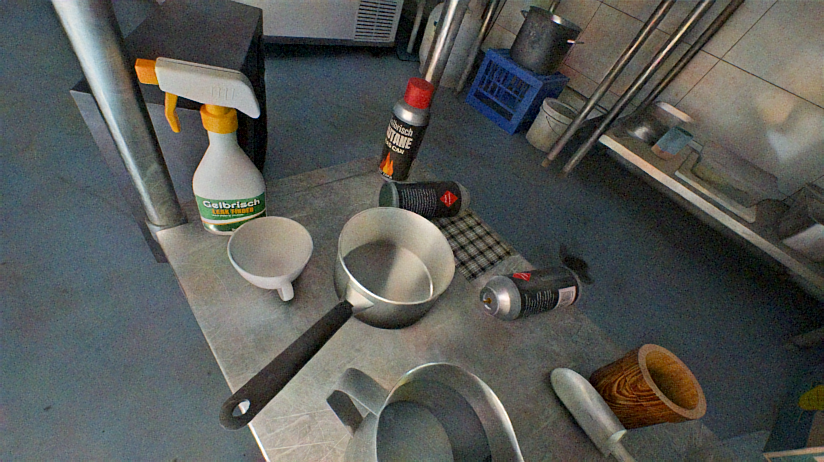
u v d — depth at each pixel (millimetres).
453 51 1553
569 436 393
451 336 436
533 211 1151
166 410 476
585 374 462
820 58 1155
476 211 1046
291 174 897
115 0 1251
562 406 417
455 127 1418
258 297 391
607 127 1199
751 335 1051
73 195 658
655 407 364
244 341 353
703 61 1371
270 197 505
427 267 495
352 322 406
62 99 824
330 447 313
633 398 385
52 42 964
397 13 1527
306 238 407
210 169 358
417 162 700
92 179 696
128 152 328
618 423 399
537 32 1334
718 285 1199
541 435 383
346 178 592
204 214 399
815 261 976
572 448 384
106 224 638
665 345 895
